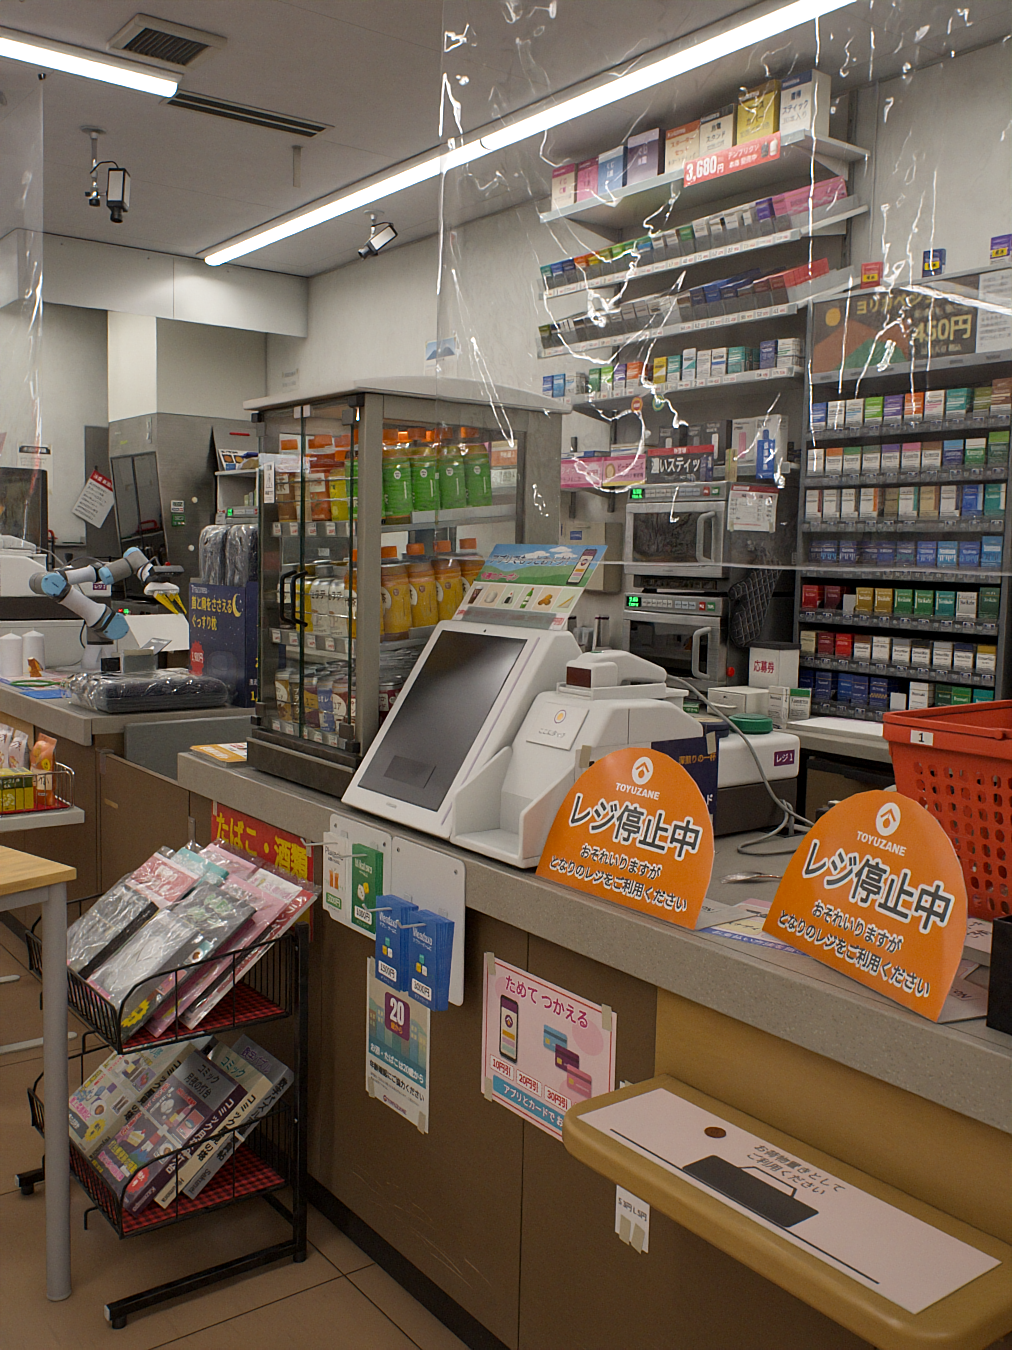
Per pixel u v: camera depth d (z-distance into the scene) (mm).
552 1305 1687
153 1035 1991
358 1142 2103
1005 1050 1111
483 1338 1886
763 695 3502
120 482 7287
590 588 4694
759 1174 1235
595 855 1600
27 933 2273
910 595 3338
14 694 3565
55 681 3878
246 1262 2074
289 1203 2329
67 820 2989
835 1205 1179
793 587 3797
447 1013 1867
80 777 3206
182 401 6718
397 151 4460
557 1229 1671
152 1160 1977
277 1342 1921
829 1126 1286
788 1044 1326
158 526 7450
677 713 1830
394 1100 2000
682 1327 1484
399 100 3954
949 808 1603
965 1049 1130
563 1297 1667
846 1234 1128
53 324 7410
